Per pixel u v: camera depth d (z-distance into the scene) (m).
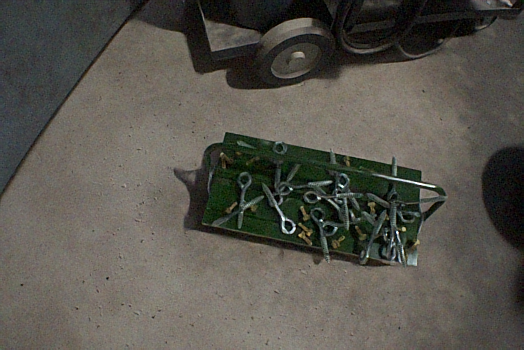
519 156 0.750
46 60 0.615
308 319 0.619
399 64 0.823
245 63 0.806
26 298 0.606
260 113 0.761
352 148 0.740
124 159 0.712
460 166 0.735
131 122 0.742
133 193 0.688
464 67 0.831
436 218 0.692
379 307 0.629
